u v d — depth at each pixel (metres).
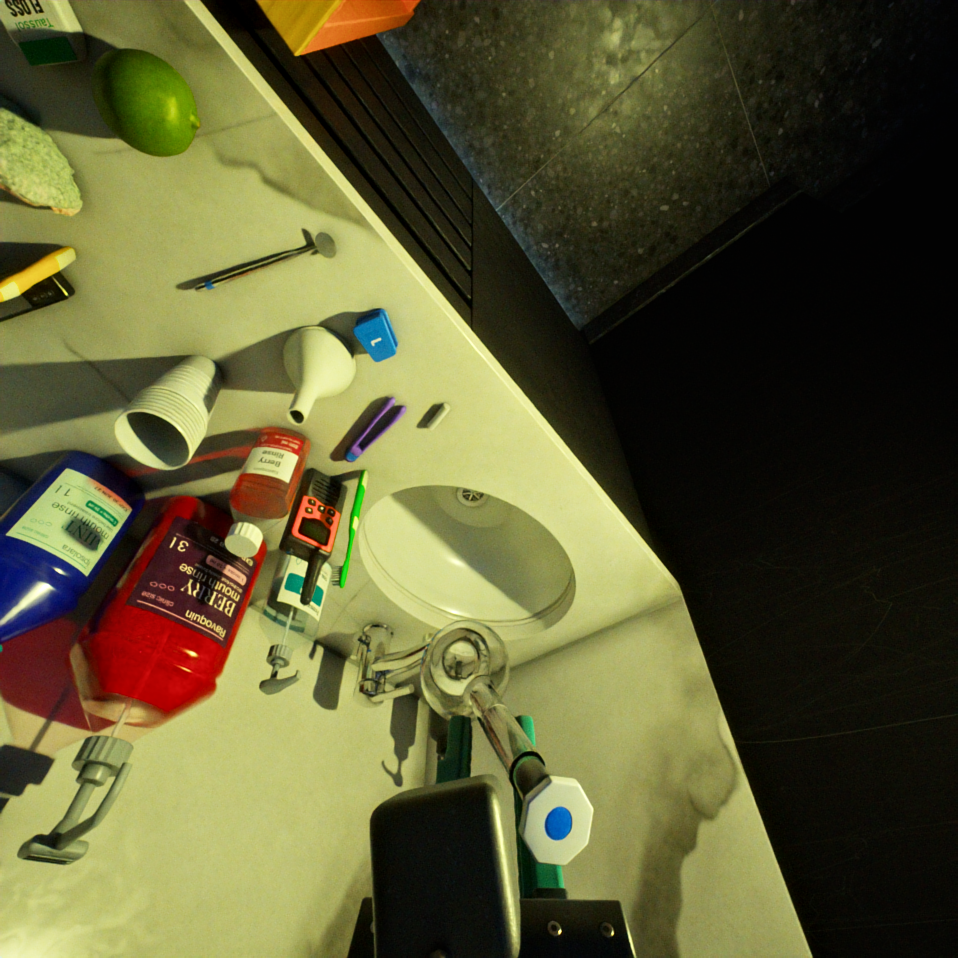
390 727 0.982
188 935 0.599
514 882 0.088
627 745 0.766
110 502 0.632
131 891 0.577
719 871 0.610
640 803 0.709
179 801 0.649
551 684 0.920
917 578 0.649
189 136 0.394
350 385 0.581
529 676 0.963
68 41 0.373
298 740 0.816
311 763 0.816
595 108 1.206
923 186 1.142
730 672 0.734
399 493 0.885
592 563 0.789
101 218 0.466
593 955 0.132
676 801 0.681
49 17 0.365
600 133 1.239
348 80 0.710
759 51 1.141
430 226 0.701
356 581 0.817
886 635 0.637
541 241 1.405
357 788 0.862
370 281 0.504
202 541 0.657
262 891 0.678
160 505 0.706
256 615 0.859
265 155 0.433
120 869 0.577
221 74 0.398
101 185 0.448
